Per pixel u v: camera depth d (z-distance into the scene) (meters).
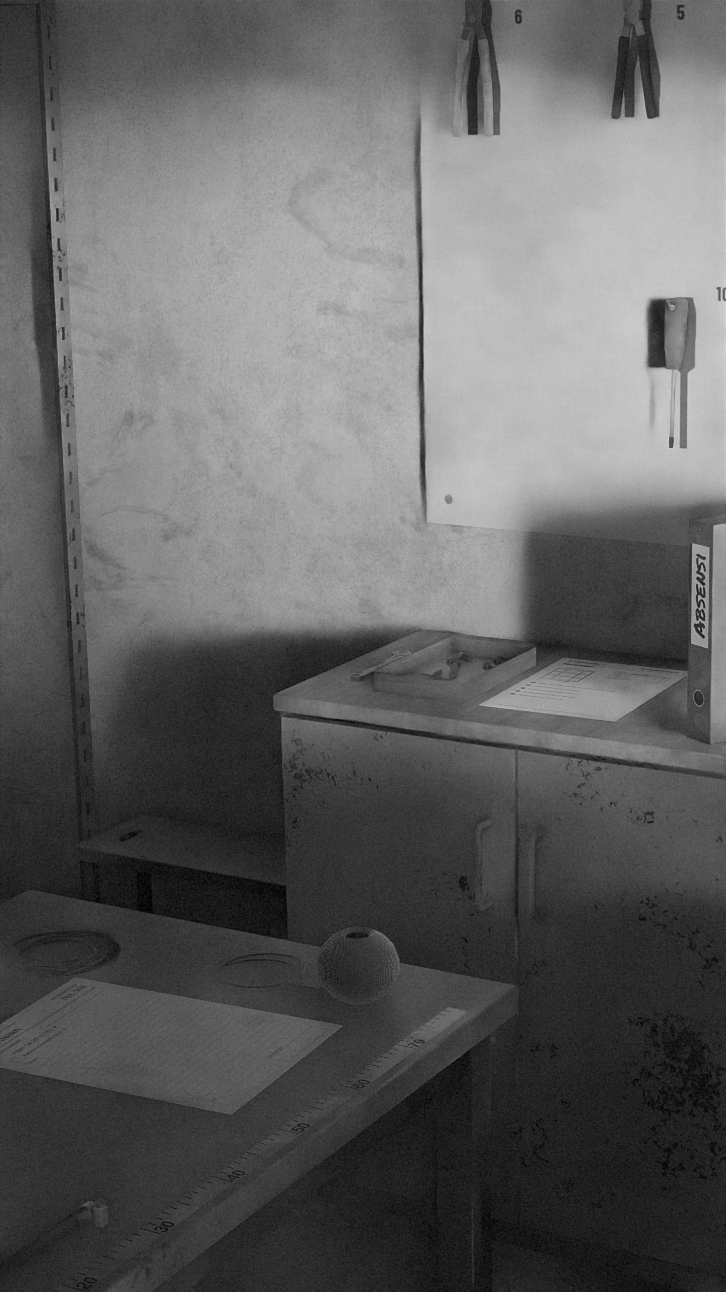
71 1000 2.295
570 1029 3.351
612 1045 3.321
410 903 3.443
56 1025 2.236
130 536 4.133
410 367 3.774
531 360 3.644
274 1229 3.611
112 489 4.130
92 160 3.999
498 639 3.787
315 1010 2.260
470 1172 2.315
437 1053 2.178
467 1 3.528
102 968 2.376
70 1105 2.065
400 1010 2.255
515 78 3.553
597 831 3.258
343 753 3.445
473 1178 2.317
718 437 3.515
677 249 3.482
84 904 2.557
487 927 3.384
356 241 3.774
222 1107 2.054
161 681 4.168
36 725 4.338
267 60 3.783
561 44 3.504
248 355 3.925
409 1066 2.134
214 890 4.211
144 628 4.162
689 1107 3.280
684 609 3.623
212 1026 2.226
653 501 3.592
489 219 3.627
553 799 3.282
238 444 3.975
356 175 3.747
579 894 3.295
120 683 4.216
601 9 3.459
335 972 2.246
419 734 3.379
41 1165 1.954
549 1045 3.375
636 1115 3.327
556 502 3.676
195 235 3.926
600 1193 3.386
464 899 3.394
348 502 3.889
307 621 3.982
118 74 3.934
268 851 3.976
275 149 3.812
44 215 4.075
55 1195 1.901
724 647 3.167
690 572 3.168
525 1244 3.532
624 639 3.687
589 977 3.316
